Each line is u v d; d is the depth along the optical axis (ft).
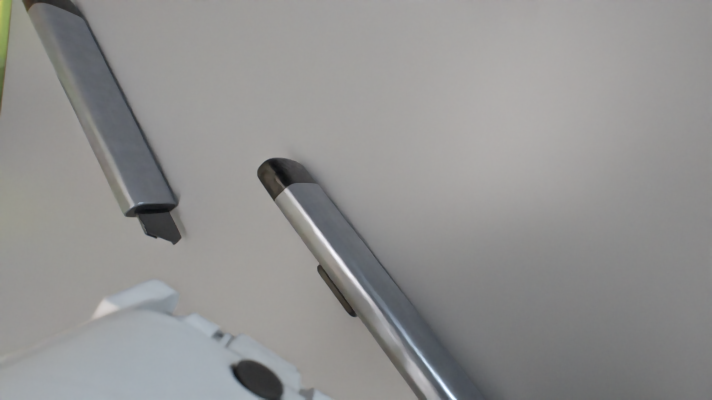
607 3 0.507
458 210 0.575
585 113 0.517
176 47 0.759
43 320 0.904
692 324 0.480
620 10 0.503
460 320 0.576
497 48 0.554
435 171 0.586
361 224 0.629
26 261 0.923
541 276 0.537
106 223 0.831
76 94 0.723
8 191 0.943
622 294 0.505
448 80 0.578
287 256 0.678
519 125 0.545
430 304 0.591
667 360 0.489
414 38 0.596
